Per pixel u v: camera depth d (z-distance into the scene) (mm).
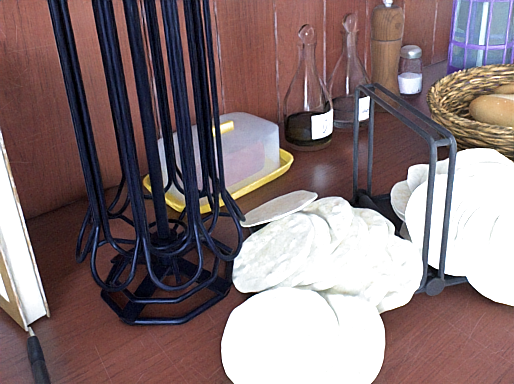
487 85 760
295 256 419
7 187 370
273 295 396
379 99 448
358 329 357
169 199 551
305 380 339
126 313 406
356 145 516
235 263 463
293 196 531
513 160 584
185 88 345
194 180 372
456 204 444
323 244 415
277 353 358
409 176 516
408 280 388
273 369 350
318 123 650
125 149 345
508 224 425
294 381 341
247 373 352
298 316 377
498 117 658
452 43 847
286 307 385
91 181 373
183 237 427
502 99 669
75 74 346
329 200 471
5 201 371
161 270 435
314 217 452
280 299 391
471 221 425
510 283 399
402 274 395
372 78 776
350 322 364
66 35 336
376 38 745
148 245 373
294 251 425
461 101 746
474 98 753
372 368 331
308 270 402
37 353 370
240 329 381
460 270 424
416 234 433
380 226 426
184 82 343
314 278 402
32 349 373
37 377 350
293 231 447
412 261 401
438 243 432
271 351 361
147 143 399
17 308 394
